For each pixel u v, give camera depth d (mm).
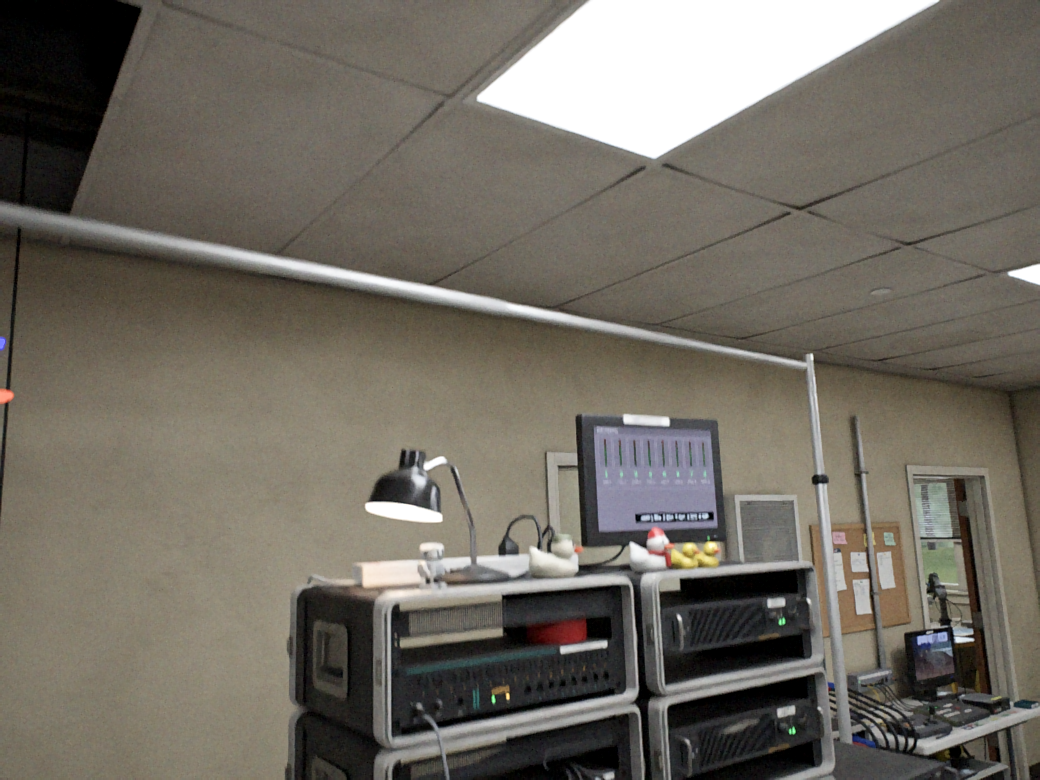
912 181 2222
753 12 1467
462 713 1317
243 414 2746
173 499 2574
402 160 2002
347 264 2751
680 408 3991
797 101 1780
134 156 1935
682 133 1912
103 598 2417
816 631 1851
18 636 2280
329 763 1378
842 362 4759
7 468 2330
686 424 1926
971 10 1479
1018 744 5337
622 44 1551
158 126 1798
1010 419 6023
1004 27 1529
